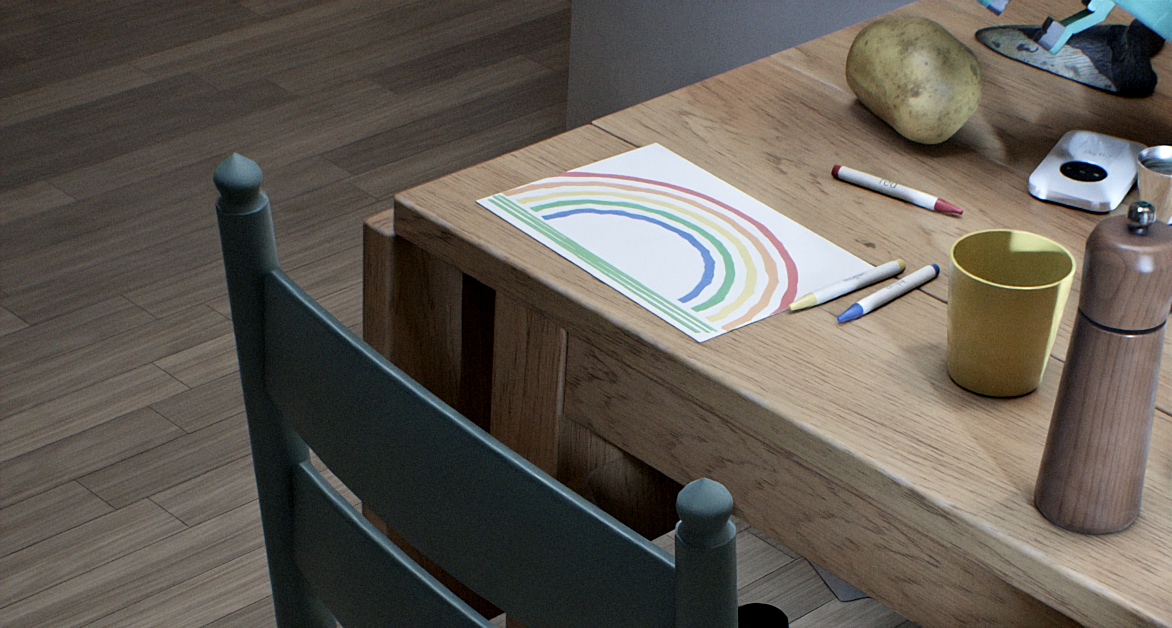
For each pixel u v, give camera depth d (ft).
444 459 4.145
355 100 11.586
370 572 4.561
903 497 4.852
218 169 4.438
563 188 5.667
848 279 5.375
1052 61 6.297
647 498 6.737
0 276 10.161
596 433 5.685
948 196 5.757
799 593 8.818
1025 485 4.847
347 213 10.753
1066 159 5.841
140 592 8.590
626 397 5.569
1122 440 4.627
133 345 9.820
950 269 5.014
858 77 5.937
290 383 4.526
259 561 8.770
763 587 8.832
